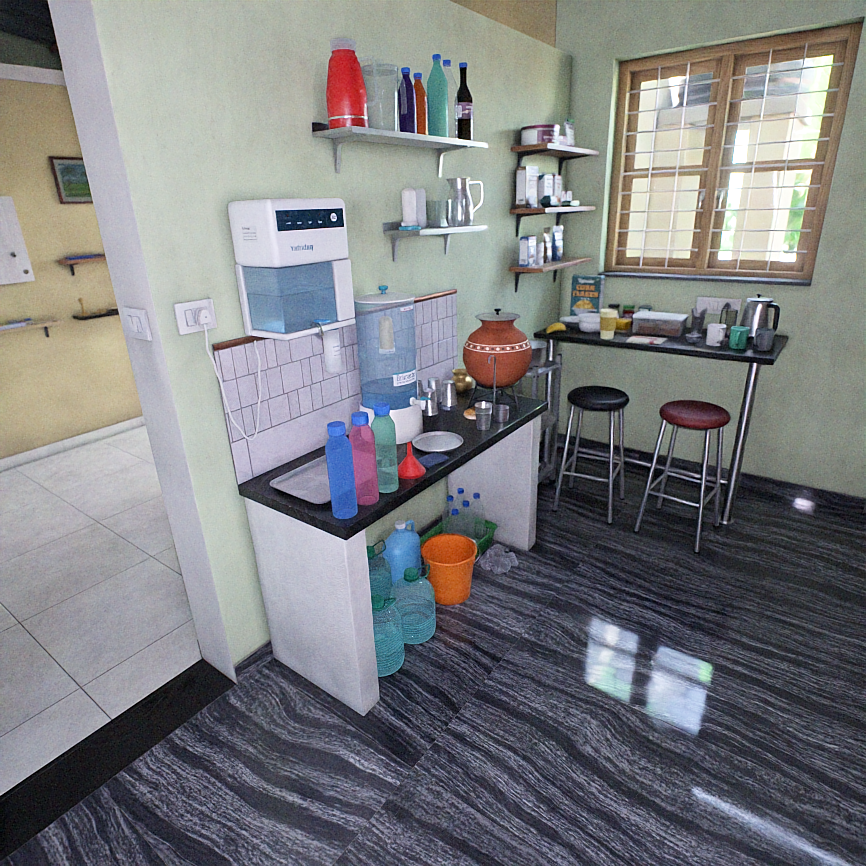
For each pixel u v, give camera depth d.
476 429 2.220
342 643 1.790
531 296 3.246
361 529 1.616
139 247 1.449
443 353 2.631
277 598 1.960
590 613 2.296
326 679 1.934
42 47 5.232
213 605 1.906
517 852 1.447
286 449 1.971
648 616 2.266
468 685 1.971
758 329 2.648
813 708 1.820
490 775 1.652
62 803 1.606
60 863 1.451
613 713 1.838
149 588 2.552
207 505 1.764
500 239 2.848
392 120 2.071
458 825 1.518
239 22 1.527
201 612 1.991
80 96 1.391
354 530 1.592
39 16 4.648
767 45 2.629
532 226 3.089
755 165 2.819
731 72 2.749
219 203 1.591
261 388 1.798
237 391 1.760
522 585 2.483
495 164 2.676
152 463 3.867
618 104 3.098
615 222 3.313
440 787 1.622
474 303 2.773
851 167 2.521
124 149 1.362
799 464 3.050
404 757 1.717
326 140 1.848
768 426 3.084
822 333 2.795
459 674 2.020
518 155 2.817
